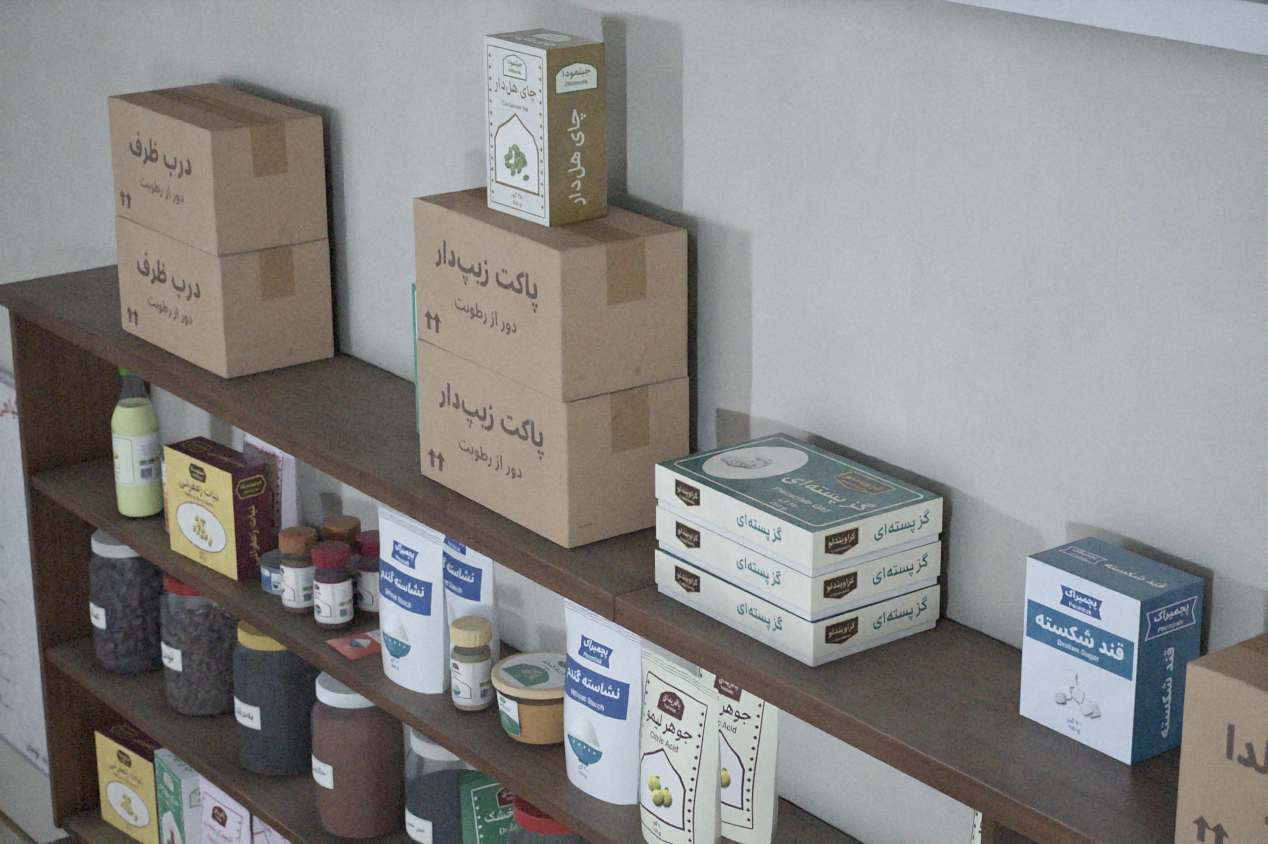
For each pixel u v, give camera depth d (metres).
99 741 3.830
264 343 3.185
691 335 2.664
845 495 2.352
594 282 2.526
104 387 3.746
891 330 2.404
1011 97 2.214
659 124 2.637
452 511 2.707
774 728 2.543
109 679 3.679
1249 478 2.078
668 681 2.543
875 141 2.370
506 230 2.580
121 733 3.824
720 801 2.536
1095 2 2.060
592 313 2.534
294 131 3.138
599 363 2.556
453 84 2.946
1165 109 2.074
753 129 2.513
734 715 2.566
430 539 2.904
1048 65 2.171
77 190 3.871
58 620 3.797
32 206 4.025
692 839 2.535
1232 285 2.053
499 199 2.654
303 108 3.247
